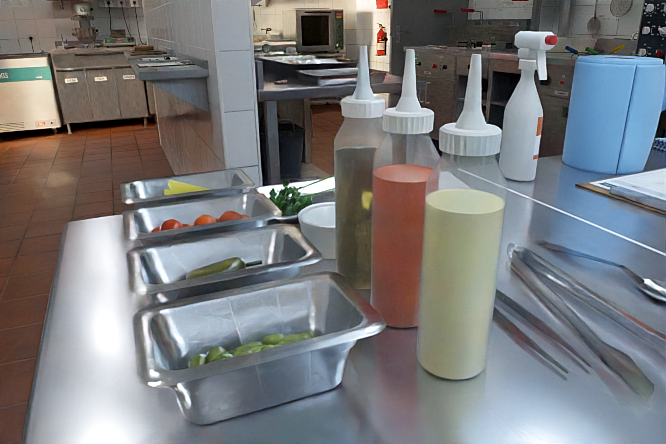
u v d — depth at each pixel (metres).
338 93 1.948
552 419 0.373
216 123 1.925
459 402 0.392
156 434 0.364
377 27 6.650
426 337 0.416
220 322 0.418
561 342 0.457
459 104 4.087
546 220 0.748
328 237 0.619
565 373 0.422
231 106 1.787
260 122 3.115
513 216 0.764
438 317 0.399
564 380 0.413
